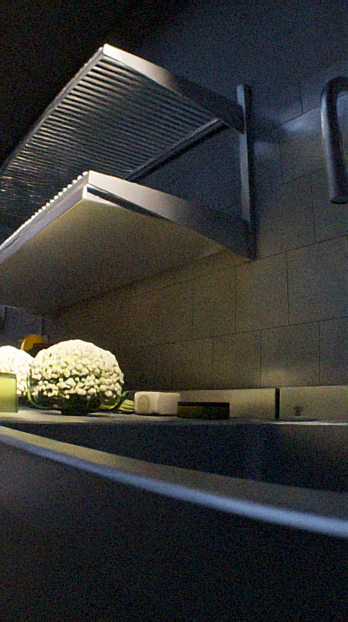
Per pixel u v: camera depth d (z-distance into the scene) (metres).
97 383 0.801
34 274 1.316
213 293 1.118
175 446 0.695
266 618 0.112
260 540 0.119
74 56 2.060
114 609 0.184
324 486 0.681
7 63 2.067
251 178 1.043
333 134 0.534
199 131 1.189
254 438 0.784
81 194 0.814
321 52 0.899
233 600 0.123
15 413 0.764
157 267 1.232
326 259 0.861
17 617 0.288
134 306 1.396
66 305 1.748
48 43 1.943
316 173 0.894
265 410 0.921
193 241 1.024
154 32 1.541
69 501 0.214
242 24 1.131
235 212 1.083
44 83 2.273
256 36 1.080
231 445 0.759
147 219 0.903
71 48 1.995
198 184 1.210
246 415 0.962
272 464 0.770
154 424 0.681
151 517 0.160
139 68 0.902
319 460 0.699
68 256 1.147
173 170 1.312
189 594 0.138
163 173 1.352
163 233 0.979
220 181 1.138
